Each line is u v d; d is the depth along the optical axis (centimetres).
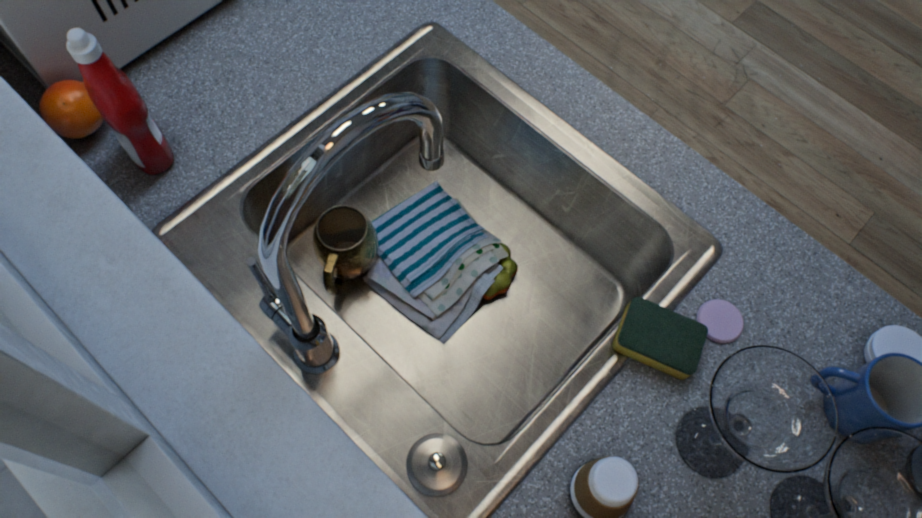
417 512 64.7
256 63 102.6
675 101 215.9
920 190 206.0
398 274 106.4
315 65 102.8
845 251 196.7
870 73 223.4
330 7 107.5
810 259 92.8
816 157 209.4
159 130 90.9
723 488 80.3
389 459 80.0
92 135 96.5
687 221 94.0
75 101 90.4
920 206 203.7
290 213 56.1
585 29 226.4
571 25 226.8
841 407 80.9
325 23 106.2
